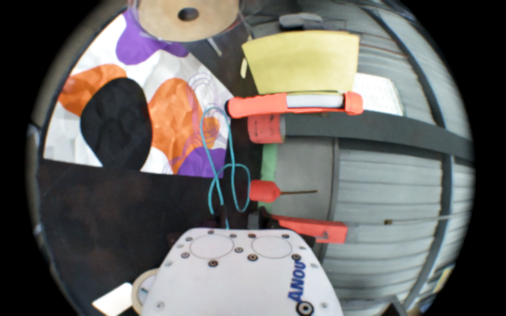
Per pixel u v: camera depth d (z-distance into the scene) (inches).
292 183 24.11
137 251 4.04
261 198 16.39
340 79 12.15
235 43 10.43
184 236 3.17
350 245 21.08
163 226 5.79
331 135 17.96
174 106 6.02
